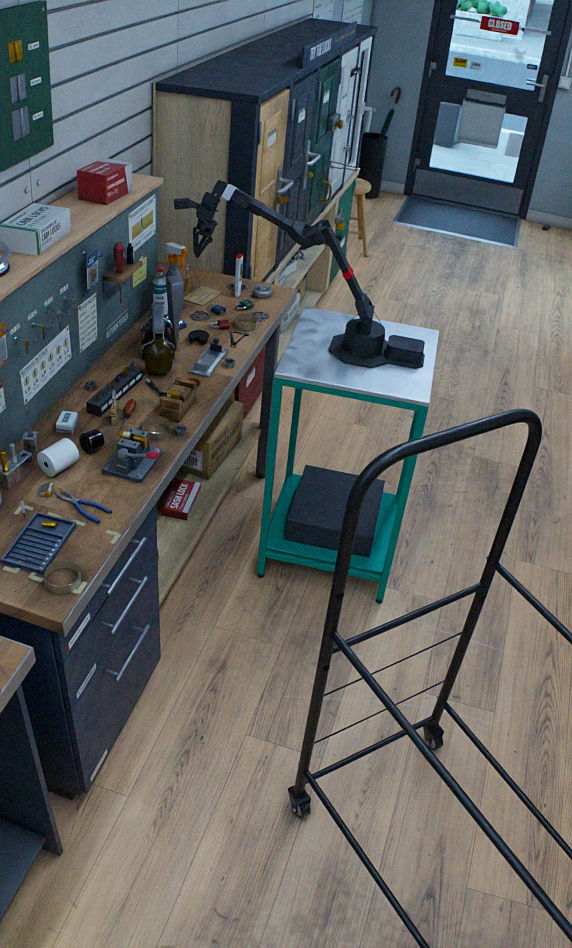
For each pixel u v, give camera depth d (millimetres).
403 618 1888
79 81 2221
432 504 3347
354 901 2033
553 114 5649
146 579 2045
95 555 1783
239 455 3100
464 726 2245
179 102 2685
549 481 3529
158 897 2004
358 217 5413
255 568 2985
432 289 4990
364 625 2804
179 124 2734
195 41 2896
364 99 4304
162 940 1916
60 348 2171
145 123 2703
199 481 2961
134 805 2208
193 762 2334
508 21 5323
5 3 1797
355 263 5209
